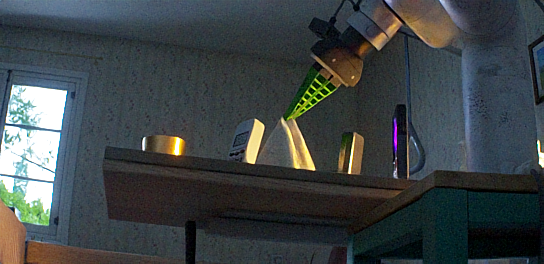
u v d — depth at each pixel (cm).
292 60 447.9
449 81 319.4
